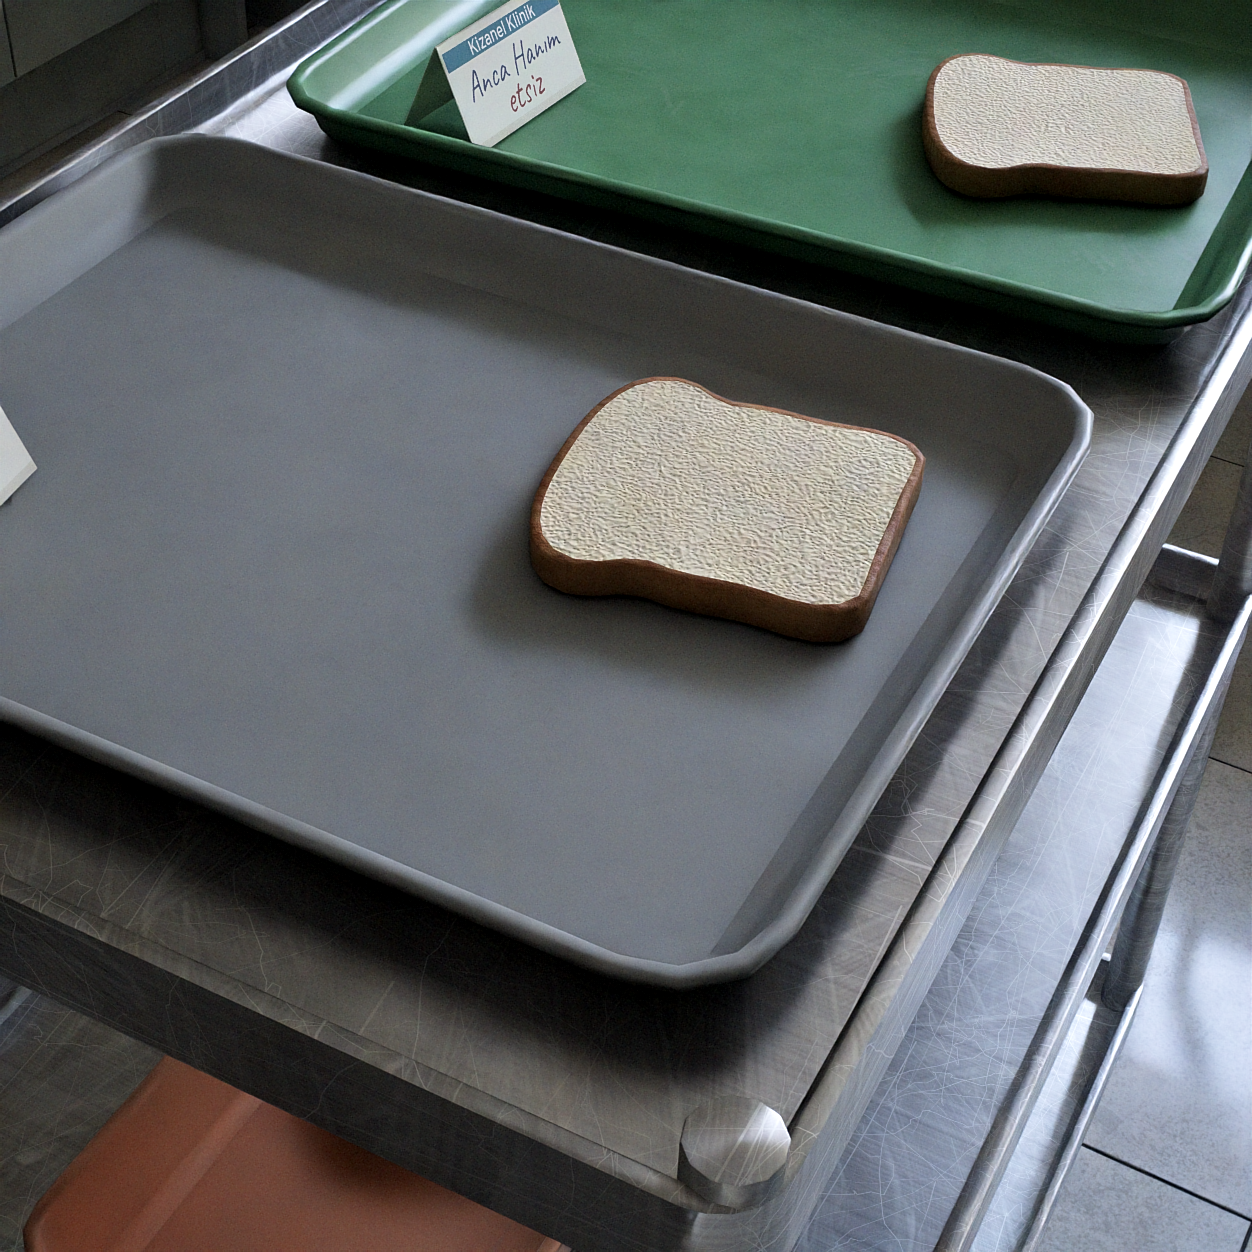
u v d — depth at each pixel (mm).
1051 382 708
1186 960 1656
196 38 2819
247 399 727
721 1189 454
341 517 676
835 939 546
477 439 712
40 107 2598
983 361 718
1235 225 827
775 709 611
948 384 725
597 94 913
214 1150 901
